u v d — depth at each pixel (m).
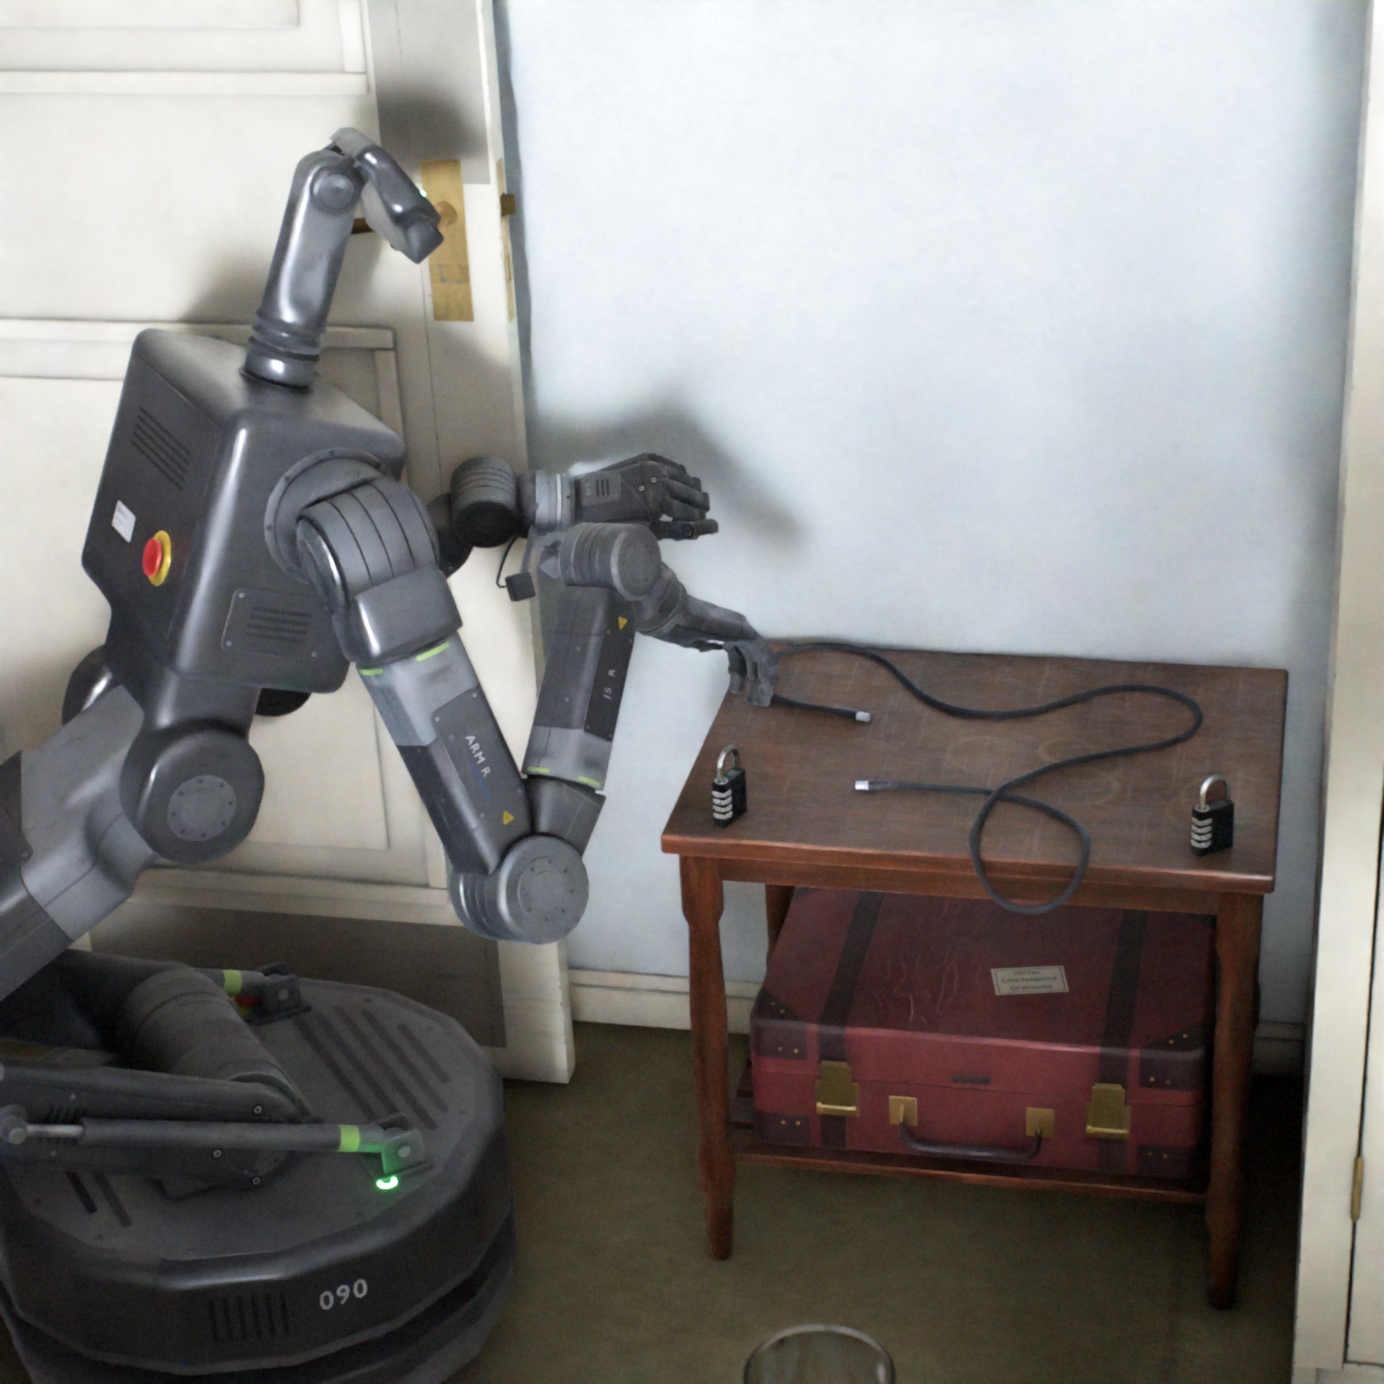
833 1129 2.913
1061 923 3.020
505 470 2.812
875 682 2.988
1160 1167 2.847
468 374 2.876
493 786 2.403
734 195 2.889
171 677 2.492
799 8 2.788
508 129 2.910
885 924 3.036
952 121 2.806
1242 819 2.686
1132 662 3.001
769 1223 3.008
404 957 3.219
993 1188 3.044
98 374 2.968
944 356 2.917
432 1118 2.774
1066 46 2.749
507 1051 3.247
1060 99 2.773
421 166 2.783
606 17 2.835
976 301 2.884
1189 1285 2.881
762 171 2.871
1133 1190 2.843
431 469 2.934
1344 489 2.293
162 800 2.490
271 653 2.458
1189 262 2.818
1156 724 2.870
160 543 2.456
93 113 2.837
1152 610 2.994
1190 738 2.839
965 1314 2.857
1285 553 2.933
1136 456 2.921
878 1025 2.860
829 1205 3.031
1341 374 2.835
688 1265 2.950
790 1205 3.034
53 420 2.997
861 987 2.926
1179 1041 2.806
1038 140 2.796
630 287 2.958
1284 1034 3.182
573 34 2.850
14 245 2.922
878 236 2.875
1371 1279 2.565
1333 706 2.322
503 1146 2.778
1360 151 2.489
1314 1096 2.492
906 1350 2.812
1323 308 2.809
